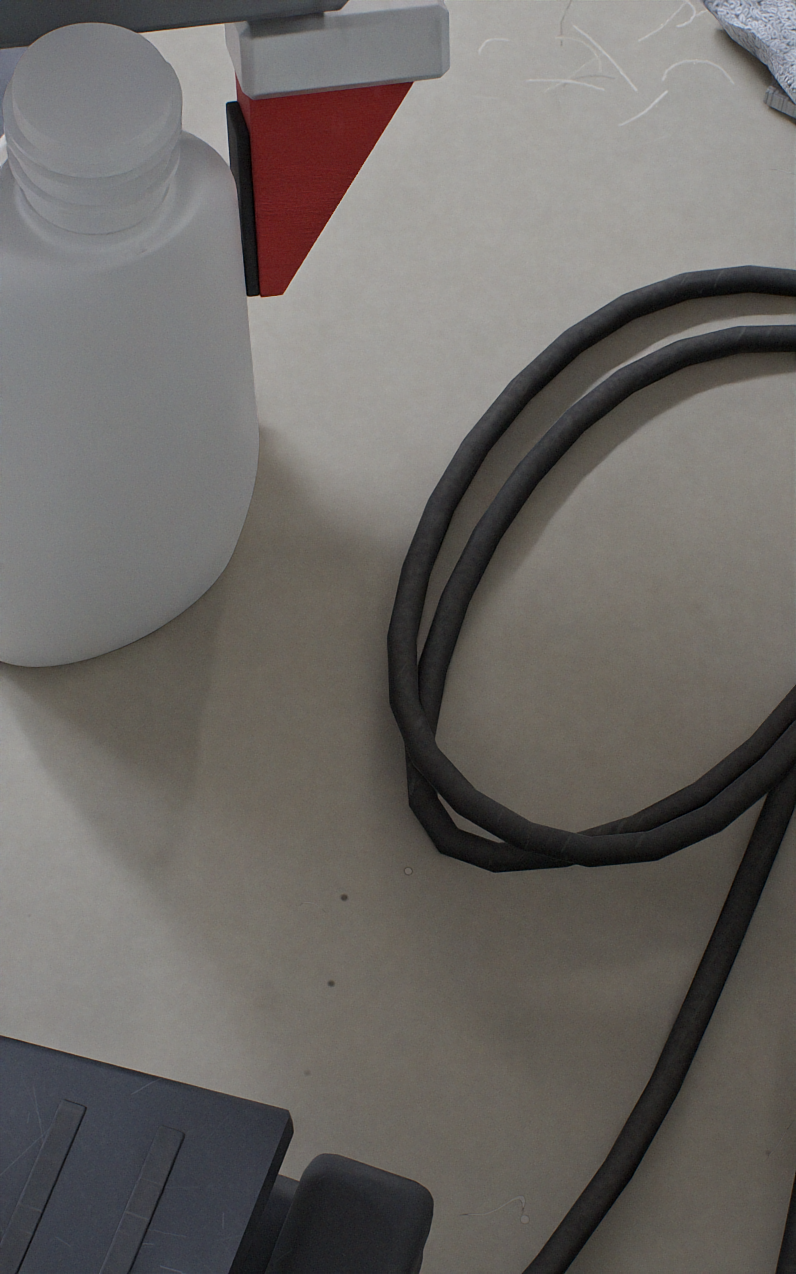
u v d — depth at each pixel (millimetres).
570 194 609
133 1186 463
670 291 594
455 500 569
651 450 583
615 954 535
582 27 628
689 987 533
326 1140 516
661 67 625
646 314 595
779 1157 520
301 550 568
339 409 582
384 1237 474
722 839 546
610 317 590
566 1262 502
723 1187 517
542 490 577
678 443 584
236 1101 468
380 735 551
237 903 535
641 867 543
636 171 612
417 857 541
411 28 479
